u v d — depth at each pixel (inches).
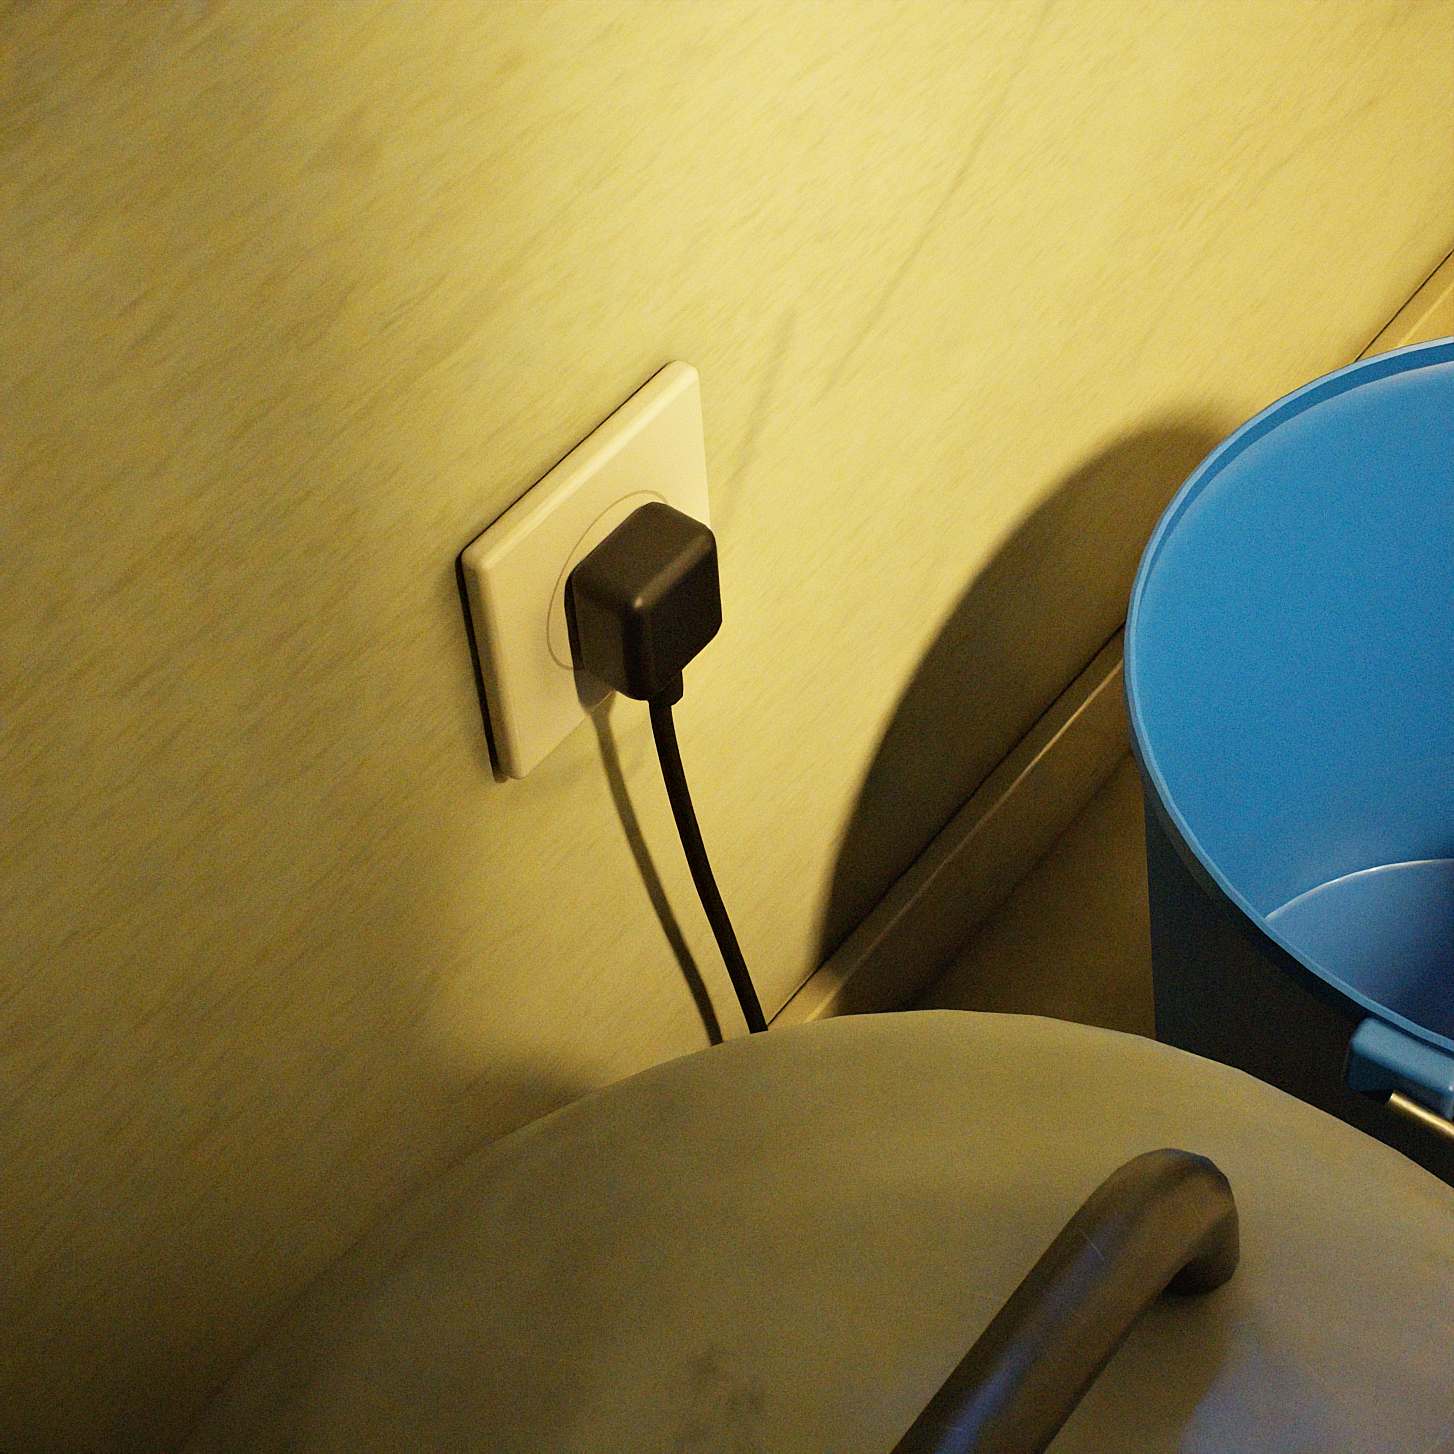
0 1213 24.42
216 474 22.03
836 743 34.87
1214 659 34.95
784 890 35.73
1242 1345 17.65
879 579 33.60
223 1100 26.65
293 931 26.25
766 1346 17.79
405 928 28.01
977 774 39.61
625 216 25.17
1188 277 37.30
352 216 21.92
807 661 32.99
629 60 24.06
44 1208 24.96
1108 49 31.90
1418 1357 17.98
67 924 23.22
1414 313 45.60
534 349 24.97
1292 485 34.18
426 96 21.98
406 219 22.51
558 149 23.81
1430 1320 18.30
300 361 22.24
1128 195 34.35
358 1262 21.43
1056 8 30.33
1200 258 37.34
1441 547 36.12
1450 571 36.45
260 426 22.21
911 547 33.94
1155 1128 19.30
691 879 33.19
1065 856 42.29
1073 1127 19.20
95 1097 24.80
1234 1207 17.25
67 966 23.51
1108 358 36.31
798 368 29.31
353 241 22.08
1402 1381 17.77
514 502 25.91
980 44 29.26
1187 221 36.34
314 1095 28.08
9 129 18.48
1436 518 35.74
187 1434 29.25
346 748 25.51
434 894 28.17
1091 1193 18.52
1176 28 33.18
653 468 26.95
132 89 19.25
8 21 18.03
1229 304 39.08
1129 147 33.69
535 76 23.04
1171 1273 16.45
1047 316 34.04
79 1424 27.29
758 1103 19.70
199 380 21.32
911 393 31.88
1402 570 36.27
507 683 26.60
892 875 38.70
